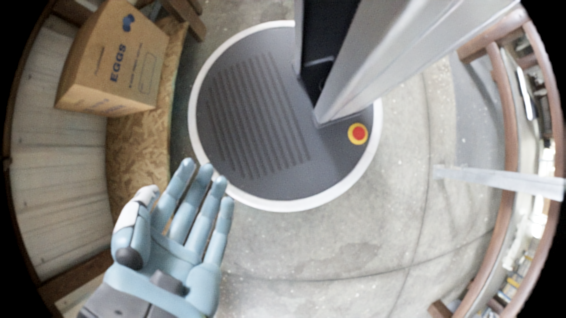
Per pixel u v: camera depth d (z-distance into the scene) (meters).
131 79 0.375
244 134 0.417
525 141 0.226
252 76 0.414
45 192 0.177
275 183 0.417
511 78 0.227
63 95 0.175
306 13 0.204
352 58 0.121
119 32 0.263
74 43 0.176
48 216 0.170
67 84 0.172
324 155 0.408
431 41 0.072
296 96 0.409
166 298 0.051
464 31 0.051
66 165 0.318
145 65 0.424
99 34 0.192
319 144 0.408
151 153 0.524
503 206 0.323
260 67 0.411
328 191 0.408
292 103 0.410
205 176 0.149
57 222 0.217
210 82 0.422
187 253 0.106
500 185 0.243
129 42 0.320
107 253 0.443
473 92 0.587
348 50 0.121
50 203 0.197
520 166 0.240
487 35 0.274
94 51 0.200
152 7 0.646
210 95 0.421
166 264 0.082
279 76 0.409
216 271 0.107
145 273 0.061
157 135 0.520
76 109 0.295
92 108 0.348
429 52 0.091
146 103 0.465
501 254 0.249
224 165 0.424
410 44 0.080
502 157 0.567
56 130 0.250
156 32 0.428
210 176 0.151
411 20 0.051
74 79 0.167
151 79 0.470
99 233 0.466
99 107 0.363
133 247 0.061
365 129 0.398
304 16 0.211
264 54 0.410
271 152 0.416
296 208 0.415
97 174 0.513
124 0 0.216
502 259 0.244
